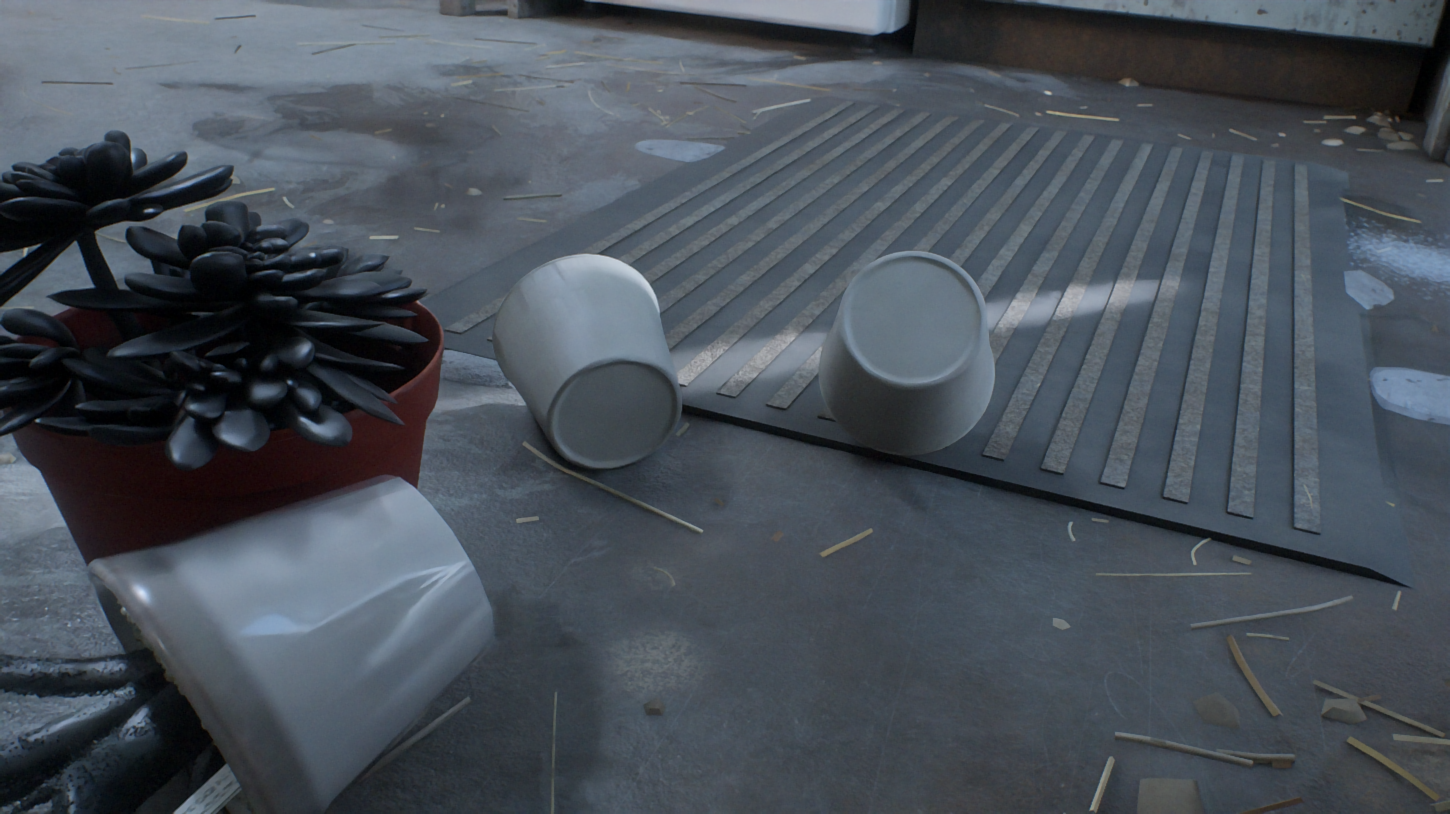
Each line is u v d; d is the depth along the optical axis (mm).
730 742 425
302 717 323
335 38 1588
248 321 397
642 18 1875
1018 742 432
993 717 444
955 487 597
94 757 314
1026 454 622
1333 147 1319
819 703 446
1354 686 471
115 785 312
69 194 387
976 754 426
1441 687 474
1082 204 1041
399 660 346
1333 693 467
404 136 1152
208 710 306
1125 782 417
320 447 385
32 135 1086
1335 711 453
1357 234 1026
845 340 546
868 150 1172
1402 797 417
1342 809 411
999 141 1241
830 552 535
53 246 396
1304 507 584
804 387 677
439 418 634
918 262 554
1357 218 1070
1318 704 460
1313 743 440
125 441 335
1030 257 909
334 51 1509
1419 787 419
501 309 609
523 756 413
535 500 565
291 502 393
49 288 766
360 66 1435
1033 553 546
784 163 1111
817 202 1009
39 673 344
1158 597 520
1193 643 491
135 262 815
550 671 454
